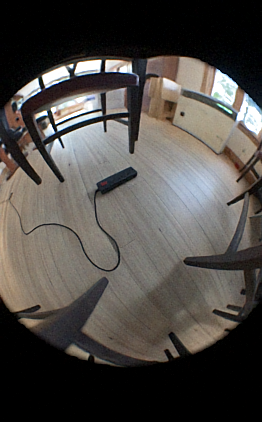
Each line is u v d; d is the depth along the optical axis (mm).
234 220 331
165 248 288
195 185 419
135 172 391
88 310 71
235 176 546
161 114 856
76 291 200
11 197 356
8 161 336
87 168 444
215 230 312
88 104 1673
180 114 730
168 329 114
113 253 278
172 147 580
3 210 291
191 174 455
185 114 673
